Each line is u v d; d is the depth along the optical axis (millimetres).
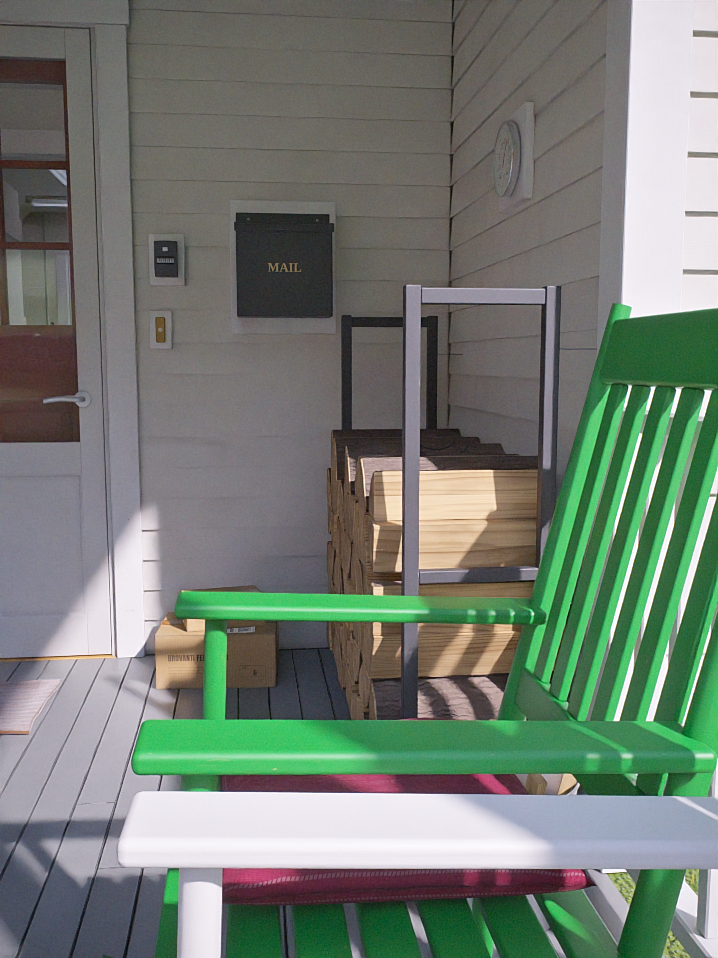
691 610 914
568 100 1933
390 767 782
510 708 1317
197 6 2856
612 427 1212
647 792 918
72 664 2996
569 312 1938
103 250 2895
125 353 2940
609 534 1158
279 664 2994
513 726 854
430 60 2966
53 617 3038
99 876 1760
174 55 2871
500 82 2431
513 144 2175
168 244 2874
